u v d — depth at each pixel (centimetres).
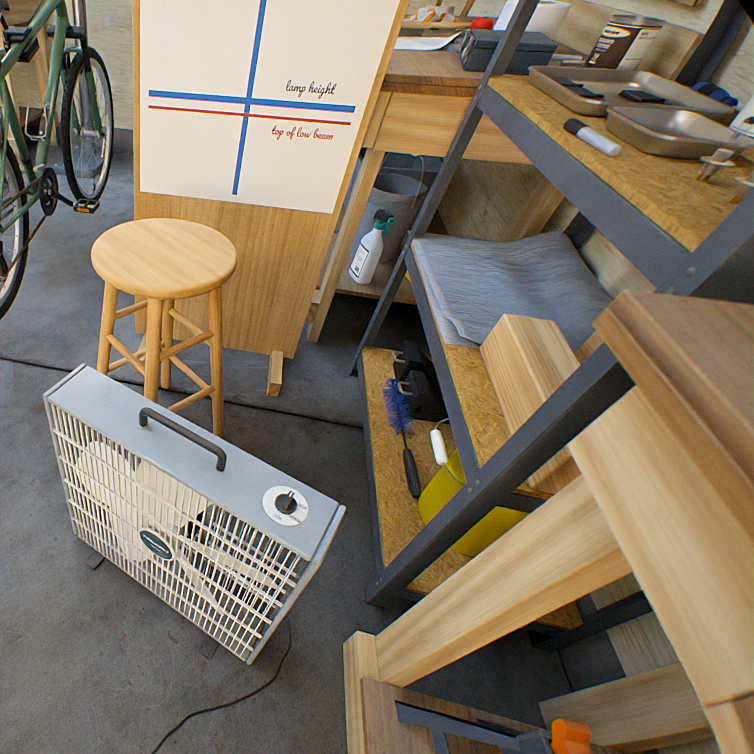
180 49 107.0
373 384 143.5
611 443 41.6
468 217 185.5
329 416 149.7
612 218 56.6
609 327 39.5
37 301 192.9
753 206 40.5
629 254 53.0
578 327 95.8
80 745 87.5
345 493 128.9
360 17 96.1
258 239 135.3
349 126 109.9
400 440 127.5
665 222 49.5
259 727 90.1
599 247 112.7
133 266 94.3
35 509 123.4
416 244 123.6
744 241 40.8
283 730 89.8
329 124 110.6
